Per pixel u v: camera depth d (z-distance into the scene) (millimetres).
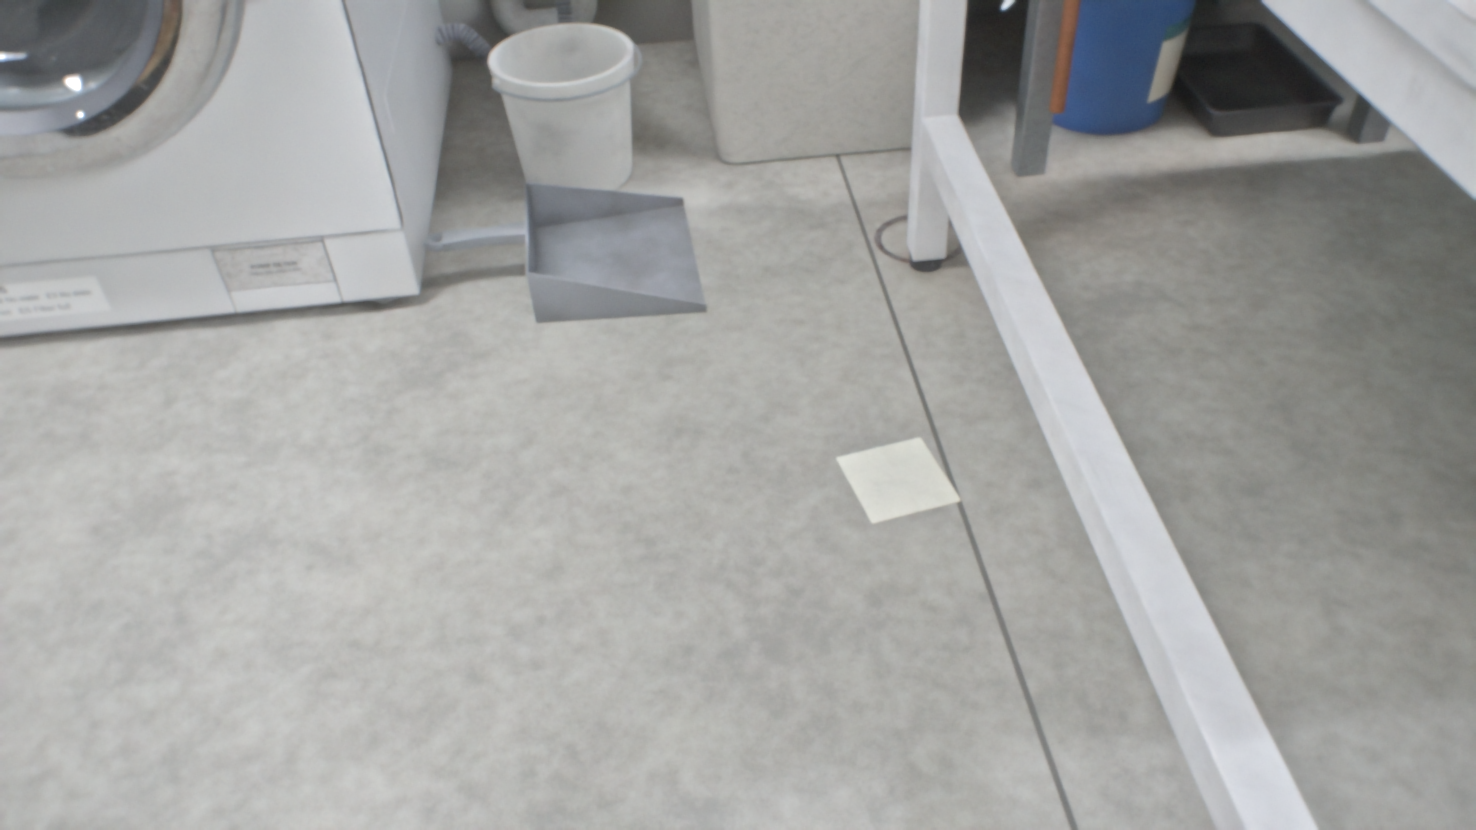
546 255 1612
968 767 1013
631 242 1630
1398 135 1772
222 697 1095
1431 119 487
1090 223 1627
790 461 1299
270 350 1482
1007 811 982
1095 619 1125
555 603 1163
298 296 1501
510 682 1095
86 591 1198
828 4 1634
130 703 1094
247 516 1267
